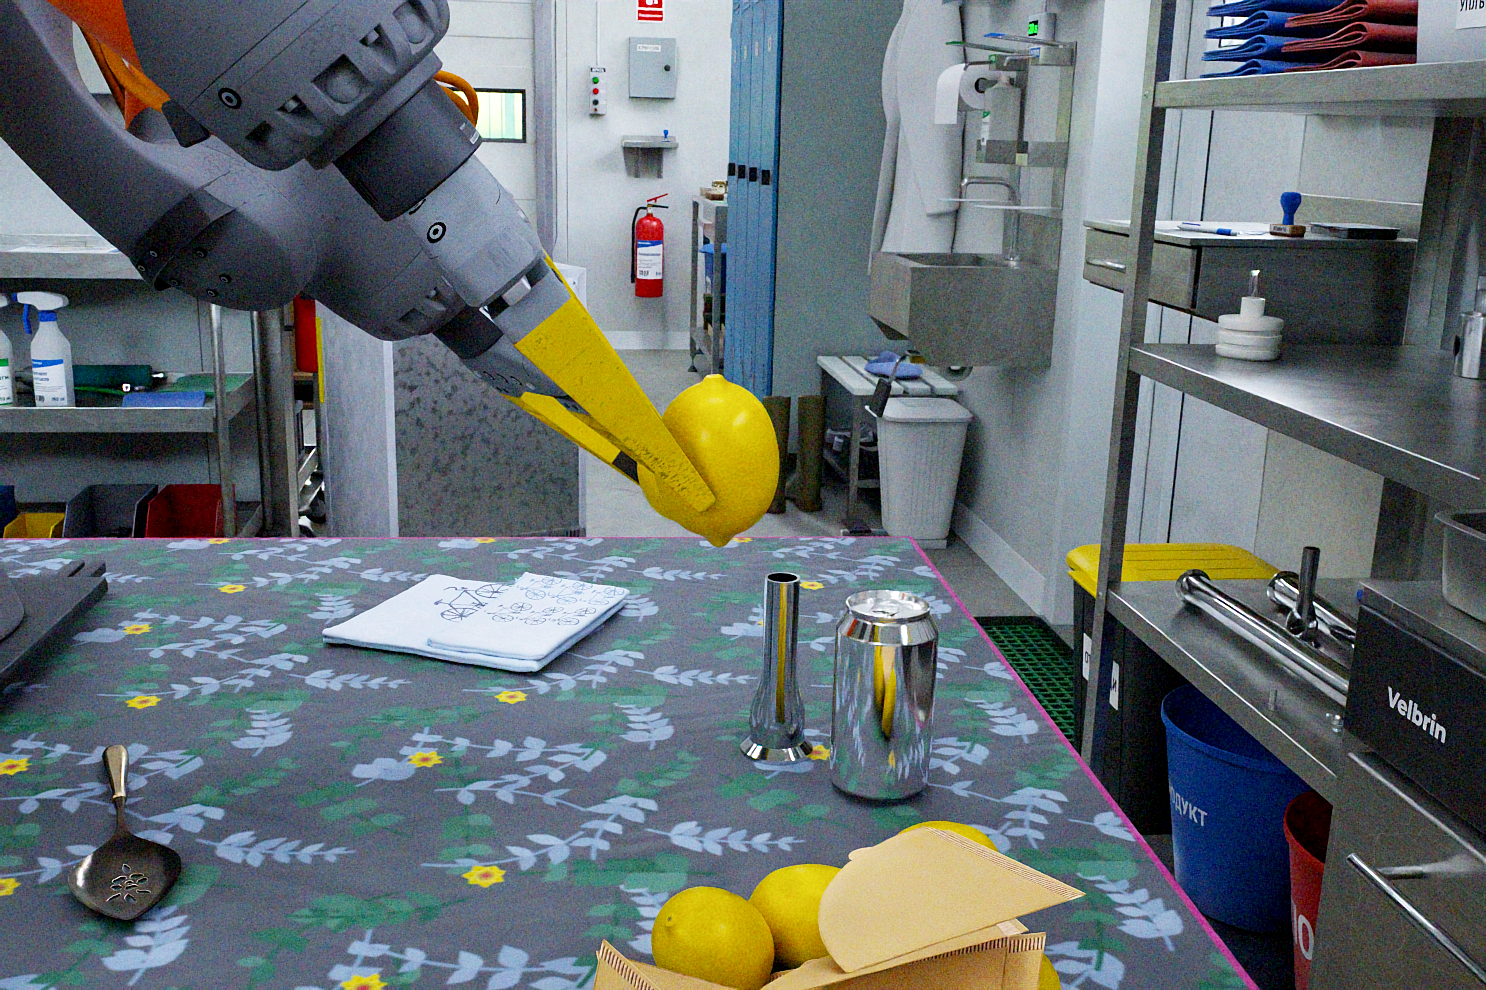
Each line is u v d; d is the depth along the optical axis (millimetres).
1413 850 1011
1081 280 3335
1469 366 1716
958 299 3475
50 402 3095
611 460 933
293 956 731
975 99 3836
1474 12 1298
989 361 3524
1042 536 3621
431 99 528
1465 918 954
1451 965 970
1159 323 3322
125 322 3513
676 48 7448
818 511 4554
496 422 3199
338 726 1010
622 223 7635
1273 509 2464
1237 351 1817
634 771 952
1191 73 3158
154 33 478
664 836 865
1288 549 2415
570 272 3219
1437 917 985
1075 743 2490
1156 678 2179
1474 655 977
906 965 672
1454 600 1044
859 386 4251
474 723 1021
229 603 1259
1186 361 1797
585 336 526
